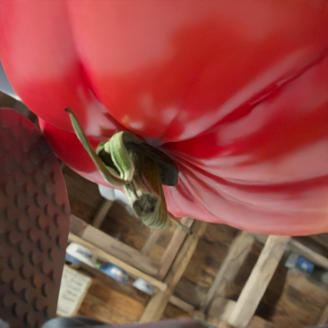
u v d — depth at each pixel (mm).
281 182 125
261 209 133
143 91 112
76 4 111
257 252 4961
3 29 128
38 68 123
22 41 123
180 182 143
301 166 119
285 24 103
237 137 117
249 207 134
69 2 112
